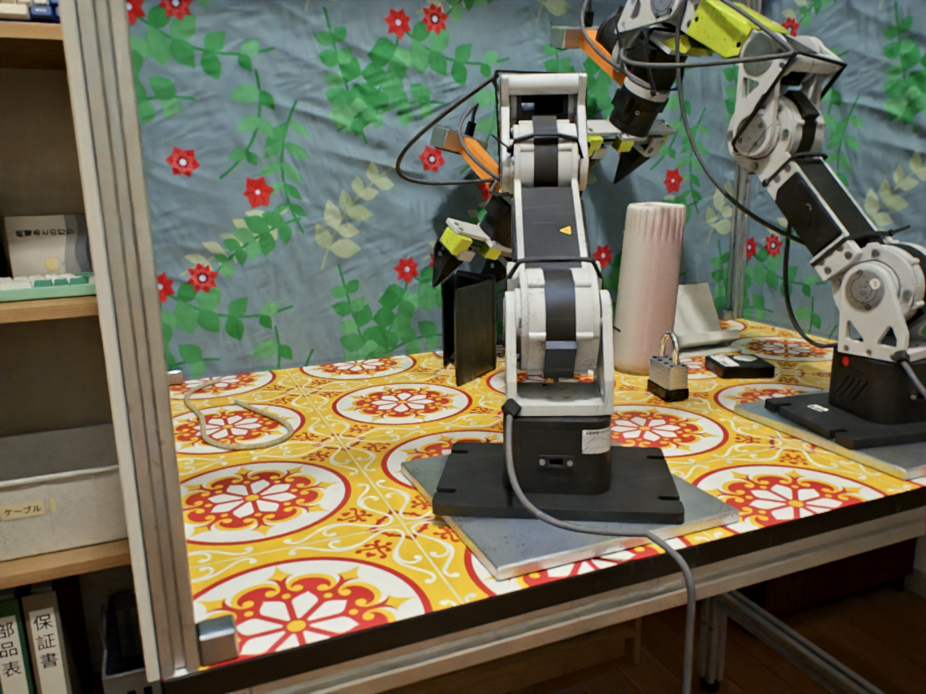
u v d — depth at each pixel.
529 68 1.045
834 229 0.712
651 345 0.912
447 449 0.697
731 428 0.738
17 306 0.951
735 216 1.231
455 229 0.878
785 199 0.750
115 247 0.336
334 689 0.437
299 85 0.931
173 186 0.899
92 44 0.317
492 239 0.911
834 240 0.717
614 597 0.517
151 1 0.851
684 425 0.749
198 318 0.940
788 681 1.417
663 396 0.827
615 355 0.943
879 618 1.608
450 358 1.036
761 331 1.168
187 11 0.867
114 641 1.303
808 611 1.638
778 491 0.593
